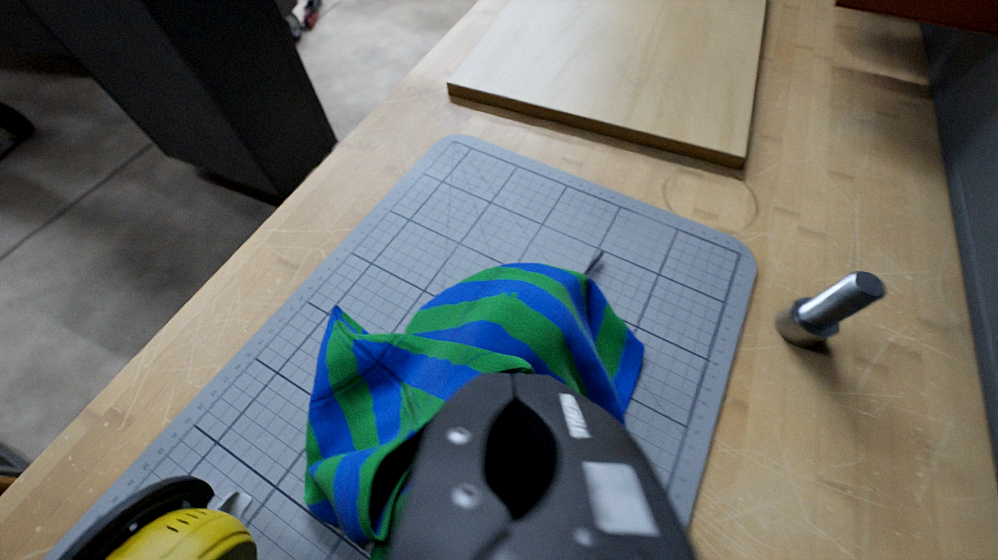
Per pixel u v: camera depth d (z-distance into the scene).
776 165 0.368
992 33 0.348
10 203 1.596
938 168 0.365
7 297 1.375
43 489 0.232
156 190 1.630
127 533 0.166
